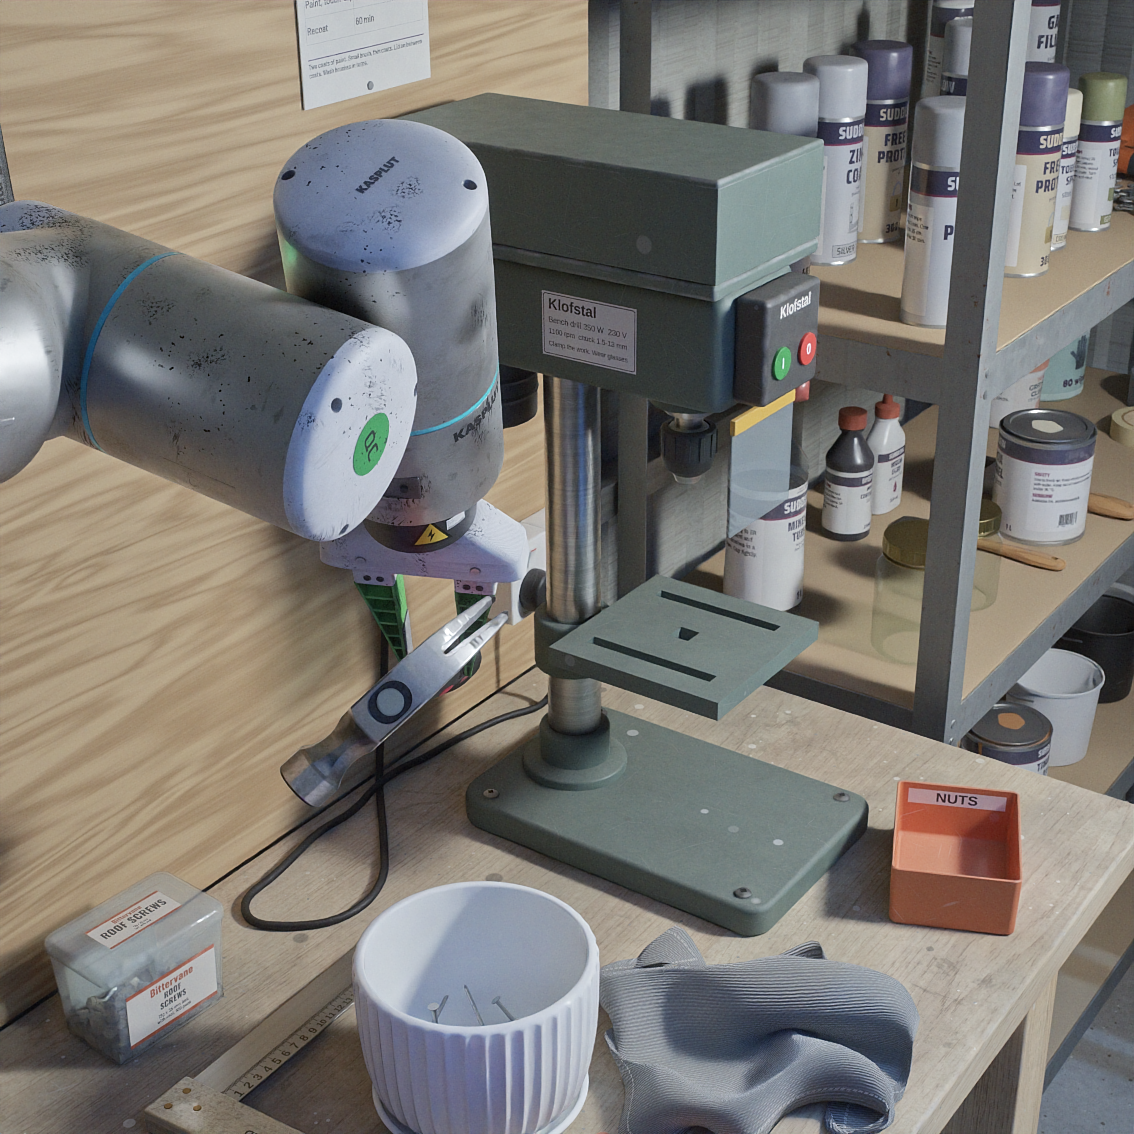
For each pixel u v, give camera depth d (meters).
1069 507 2.092
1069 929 1.450
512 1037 1.154
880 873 1.513
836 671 1.851
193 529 1.383
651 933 1.443
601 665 1.445
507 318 1.402
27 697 1.288
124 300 0.806
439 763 1.671
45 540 1.265
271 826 1.550
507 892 1.285
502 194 1.336
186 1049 1.327
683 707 1.411
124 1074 1.304
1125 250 1.915
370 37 1.403
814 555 2.094
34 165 1.179
